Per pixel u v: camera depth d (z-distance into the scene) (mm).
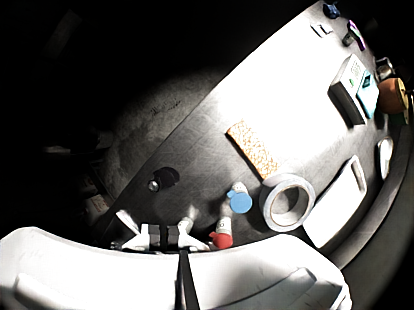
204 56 1098
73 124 1694
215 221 280
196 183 284
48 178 1087
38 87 1099
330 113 188
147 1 910
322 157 204
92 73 1517
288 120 223
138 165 1374
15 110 907
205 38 1072
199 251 77
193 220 293
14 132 776
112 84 1408
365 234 109
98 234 409
